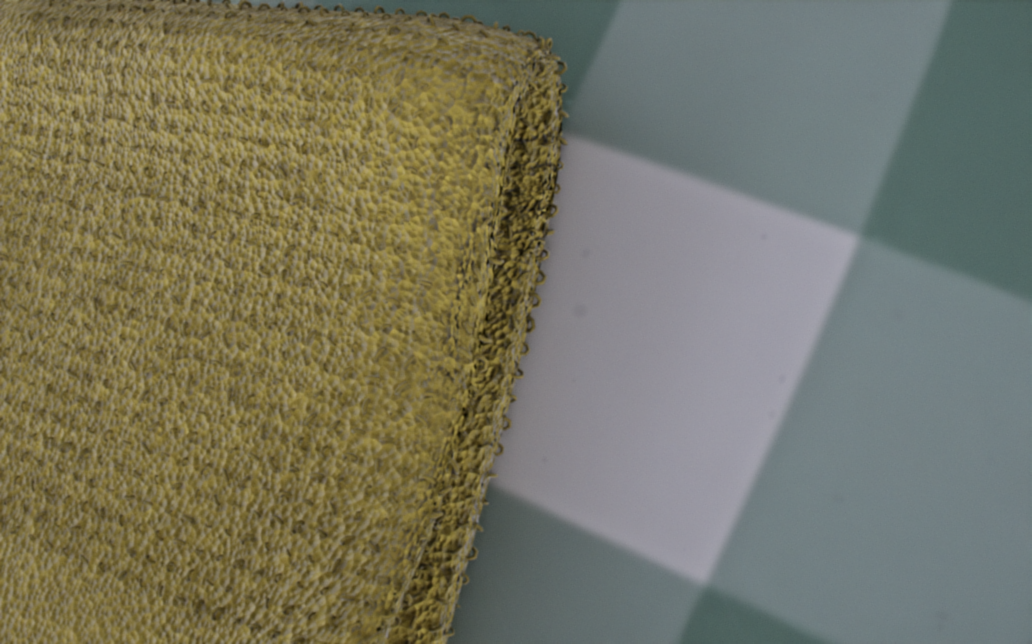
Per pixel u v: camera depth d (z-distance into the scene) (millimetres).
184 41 267
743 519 227
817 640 216
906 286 227
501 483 246
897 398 223
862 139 238
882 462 220
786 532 223
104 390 262
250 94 258
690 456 234
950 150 231
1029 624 203
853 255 233
